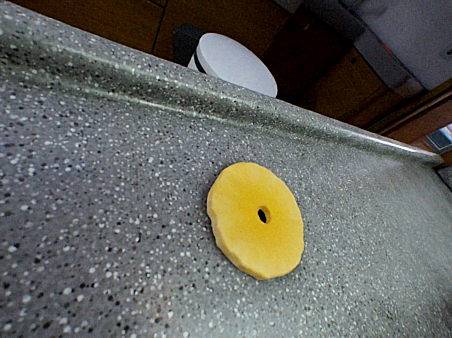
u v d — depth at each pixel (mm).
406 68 1480
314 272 143
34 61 107
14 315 70
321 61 1558
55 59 108
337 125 245
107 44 120
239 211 124
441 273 237
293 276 133
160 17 825
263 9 883
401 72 1233
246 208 128
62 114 110
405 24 1527
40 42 102
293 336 113
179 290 96
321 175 213
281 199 148
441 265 247
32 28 101
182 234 110
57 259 81
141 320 84
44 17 107
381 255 196
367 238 198
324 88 1641
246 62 795
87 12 766
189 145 143
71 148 103
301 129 218
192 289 99
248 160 167
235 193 130
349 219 199
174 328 88
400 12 1558
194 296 98
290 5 880
